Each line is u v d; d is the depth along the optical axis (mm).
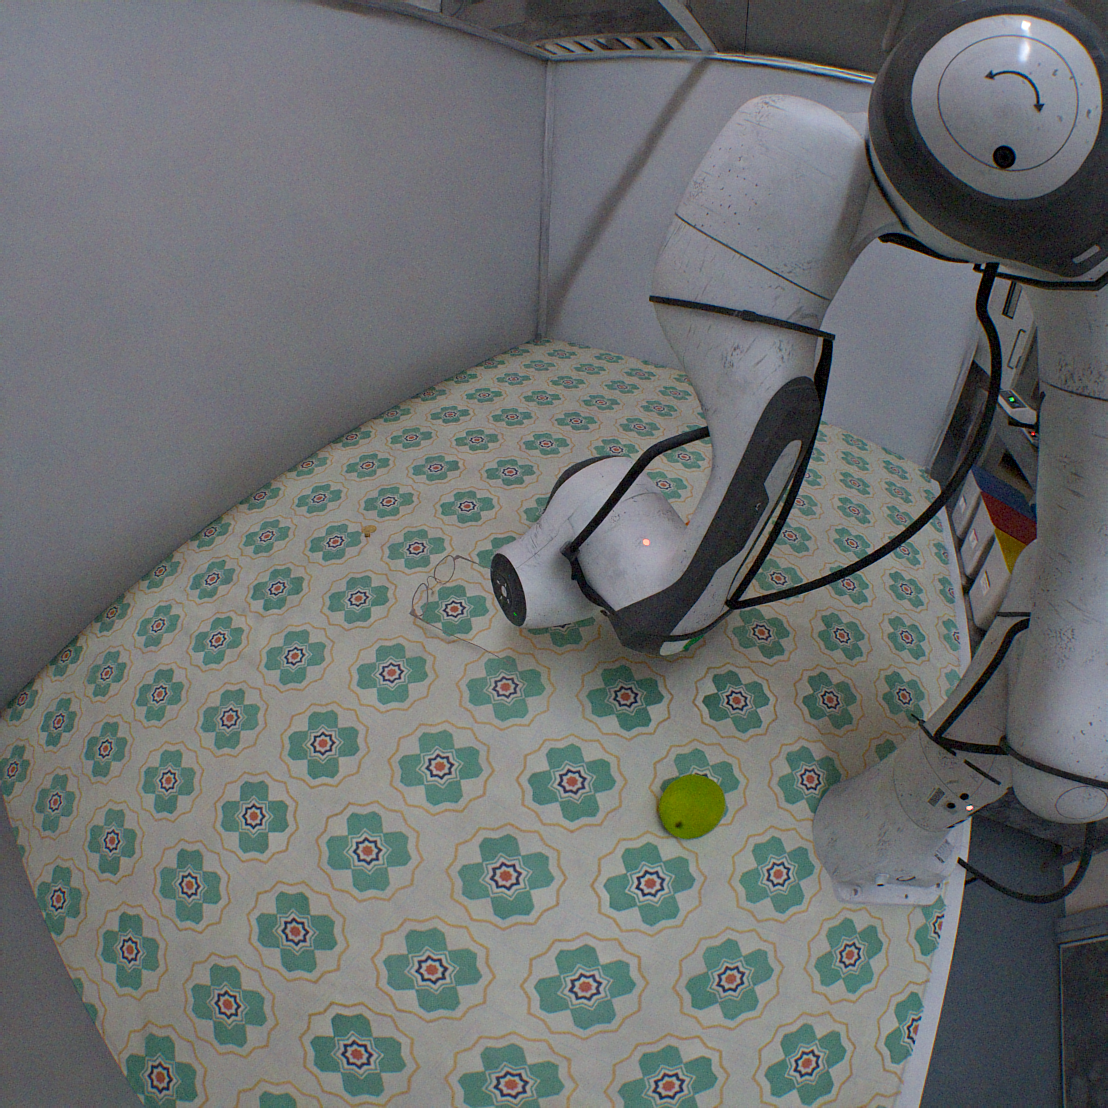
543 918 377
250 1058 219
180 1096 168
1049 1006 454
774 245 190
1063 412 135
